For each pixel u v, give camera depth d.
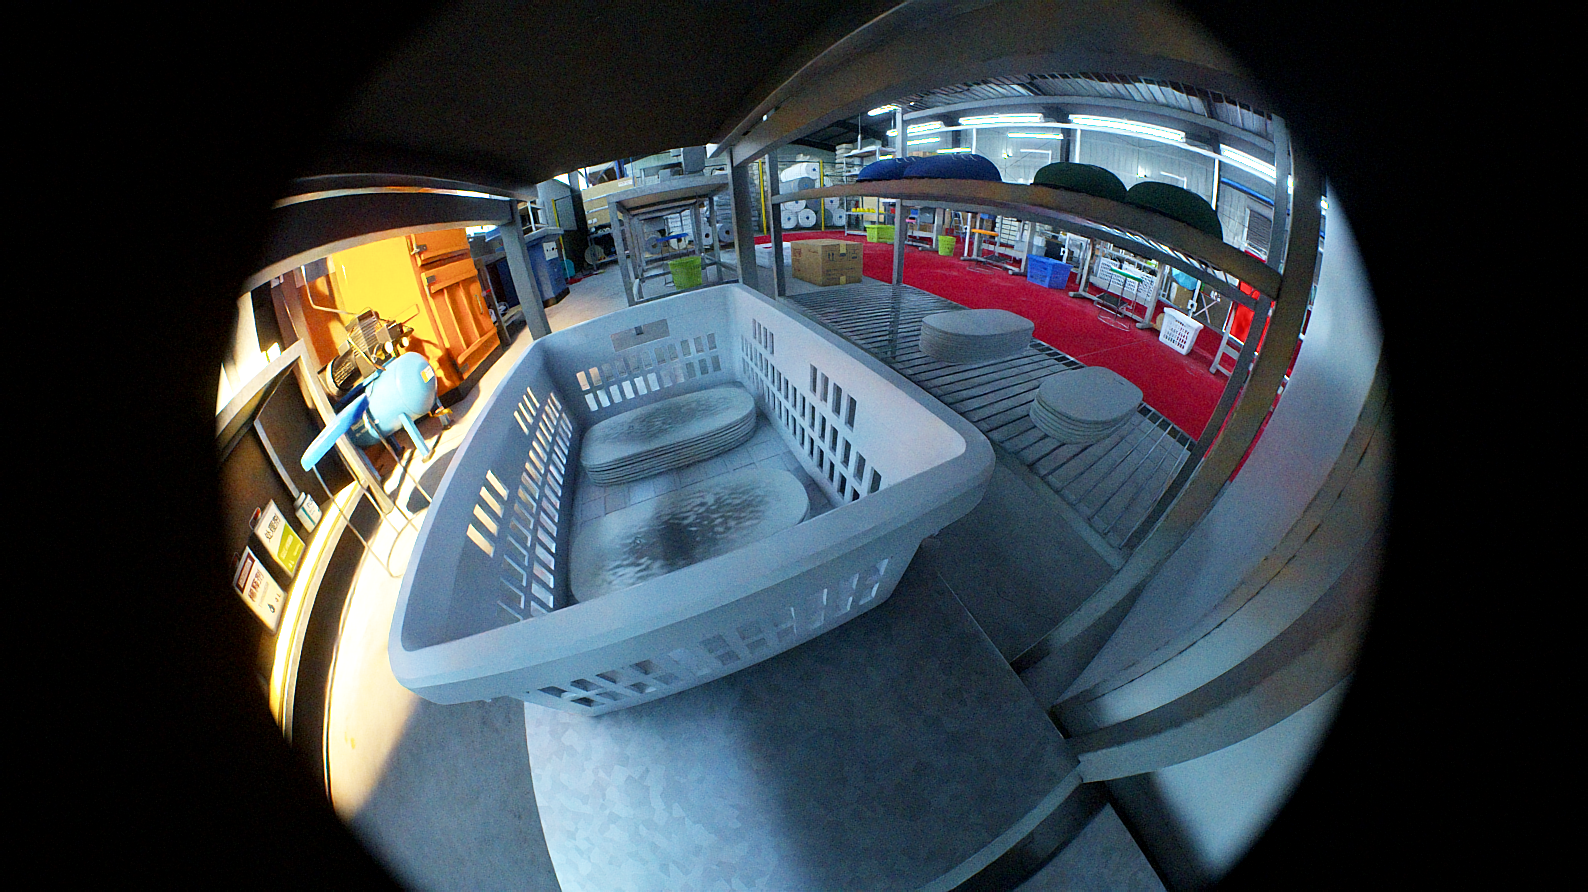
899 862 0.134
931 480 0.174
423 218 0.163
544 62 0.095
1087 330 1.700
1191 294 4.440
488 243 2.423
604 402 0.670
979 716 0.224
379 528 0.596
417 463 0.890
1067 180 0.219
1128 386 0.396
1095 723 0.260
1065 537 0.585
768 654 0.273
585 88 0.172
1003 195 0.232
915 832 0.153
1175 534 0.173
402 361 0.707
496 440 0.276
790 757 0.213
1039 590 0.506
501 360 1.758
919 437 0.236
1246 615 0.100
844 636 0.298
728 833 0.159
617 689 0.198
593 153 0.412
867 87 0.185
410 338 0.961
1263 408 0.086
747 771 0.203
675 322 0.568
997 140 8.198
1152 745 0.100
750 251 0.701
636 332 1.643
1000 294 2.219
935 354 0.529
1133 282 3.194
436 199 0.176
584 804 0.156
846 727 0.232
